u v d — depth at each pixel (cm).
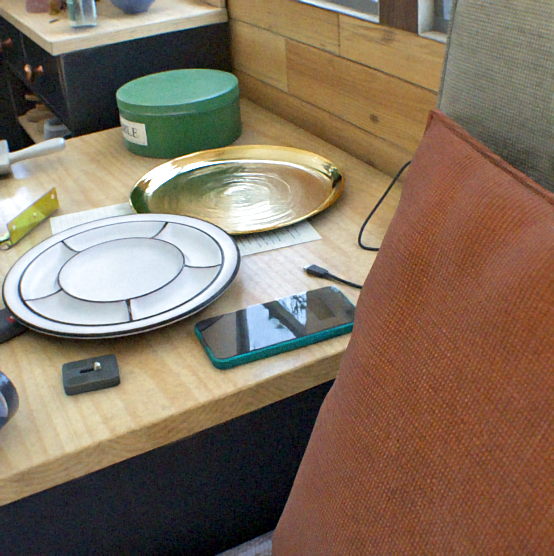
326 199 99.1
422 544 44.1
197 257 86.6
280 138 120.2
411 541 44.9
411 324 48.8
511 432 39.2
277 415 72.0
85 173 113.5
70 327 73.8
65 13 139.5
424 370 46.4
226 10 134.7
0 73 187.3
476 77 55.0
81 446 62.6
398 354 48.9
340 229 92.5
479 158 49.7
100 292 81.2
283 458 74.9
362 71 103.8
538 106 50.1
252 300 80.2
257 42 129.0
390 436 47.6
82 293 81.2
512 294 41.3
